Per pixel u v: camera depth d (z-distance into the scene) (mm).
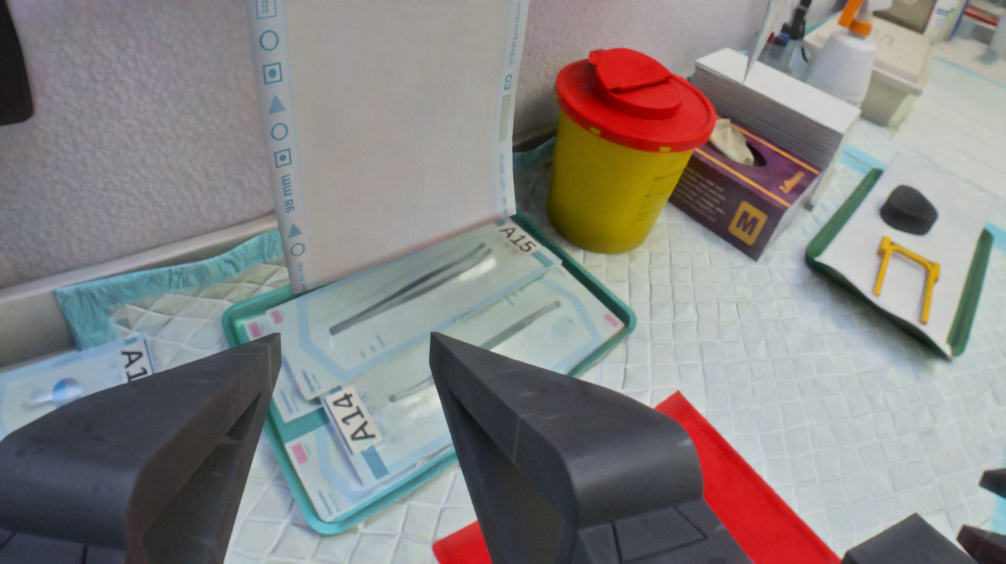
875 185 594
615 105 421
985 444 267
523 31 184
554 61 517
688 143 389
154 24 274
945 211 532
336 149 153
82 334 292
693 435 300
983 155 694
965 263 456
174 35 284
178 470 54
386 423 285
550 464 58
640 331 385
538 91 522
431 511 247
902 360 351
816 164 530
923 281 434
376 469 257
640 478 54
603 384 338
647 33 608
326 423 287
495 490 81
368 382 310
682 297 420
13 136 243
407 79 158
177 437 55
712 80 622
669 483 54
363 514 229
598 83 439
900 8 983
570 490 53
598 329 370
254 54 124
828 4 1100
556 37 503
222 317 333
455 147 186
